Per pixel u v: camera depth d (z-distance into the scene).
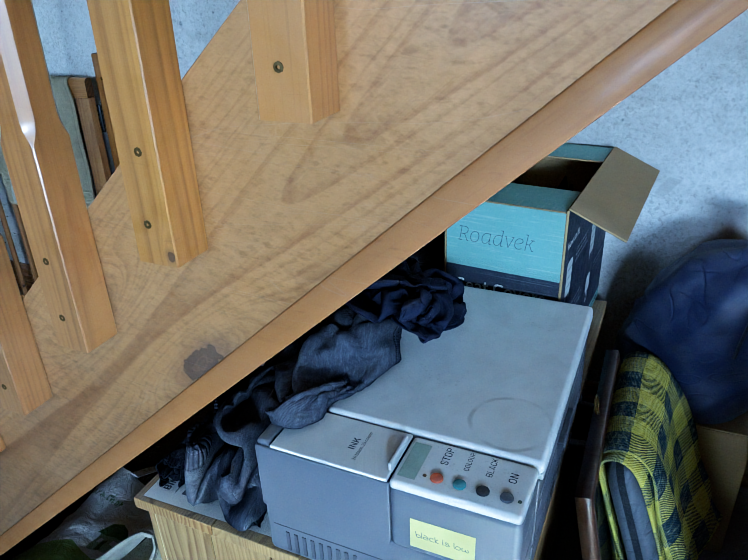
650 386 1.037
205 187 0.541
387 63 0.431
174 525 0.906
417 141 0.447
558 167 1.276
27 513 0.946
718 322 1.020
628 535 0.932
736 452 1.152
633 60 0.366
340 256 0.514
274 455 0.723
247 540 0.821
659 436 0.976
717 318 1.018
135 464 1.545
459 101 0.423
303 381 0.777
